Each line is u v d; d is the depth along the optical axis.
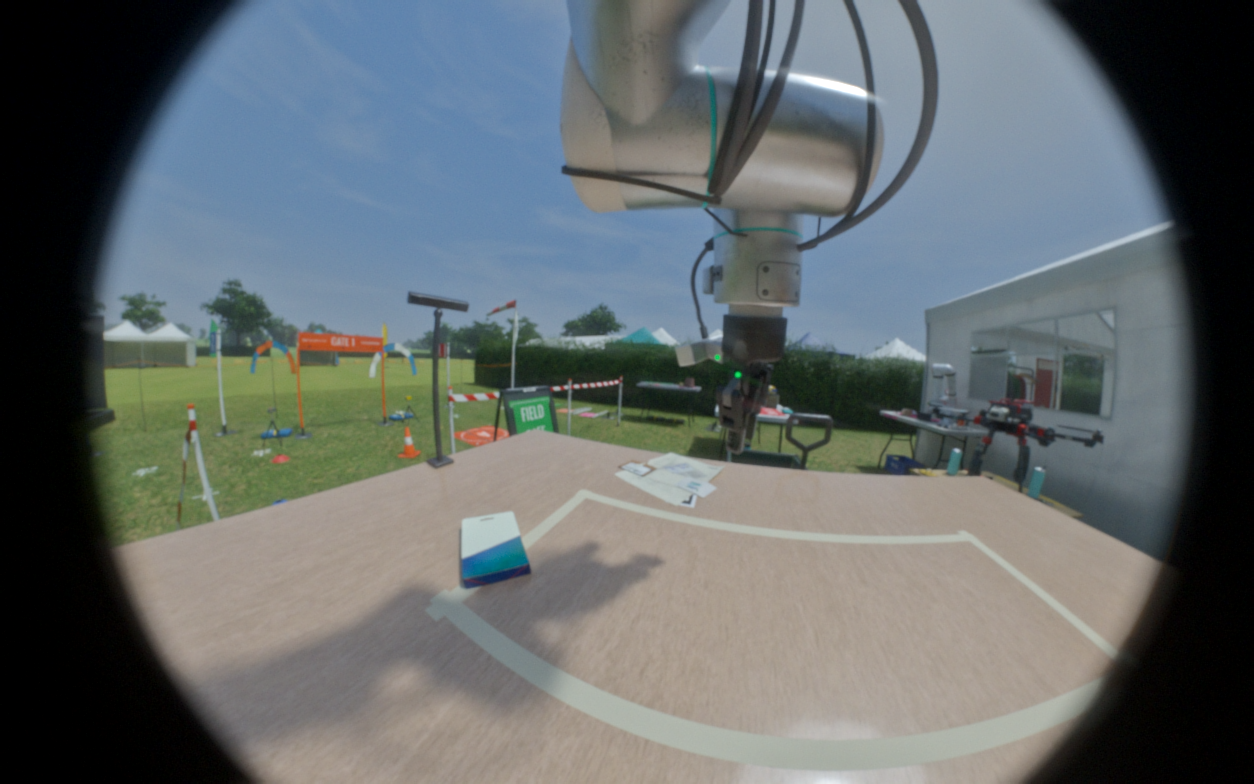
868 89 0.058
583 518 0.445
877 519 0.391
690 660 0.180
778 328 0.229
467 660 0.145
